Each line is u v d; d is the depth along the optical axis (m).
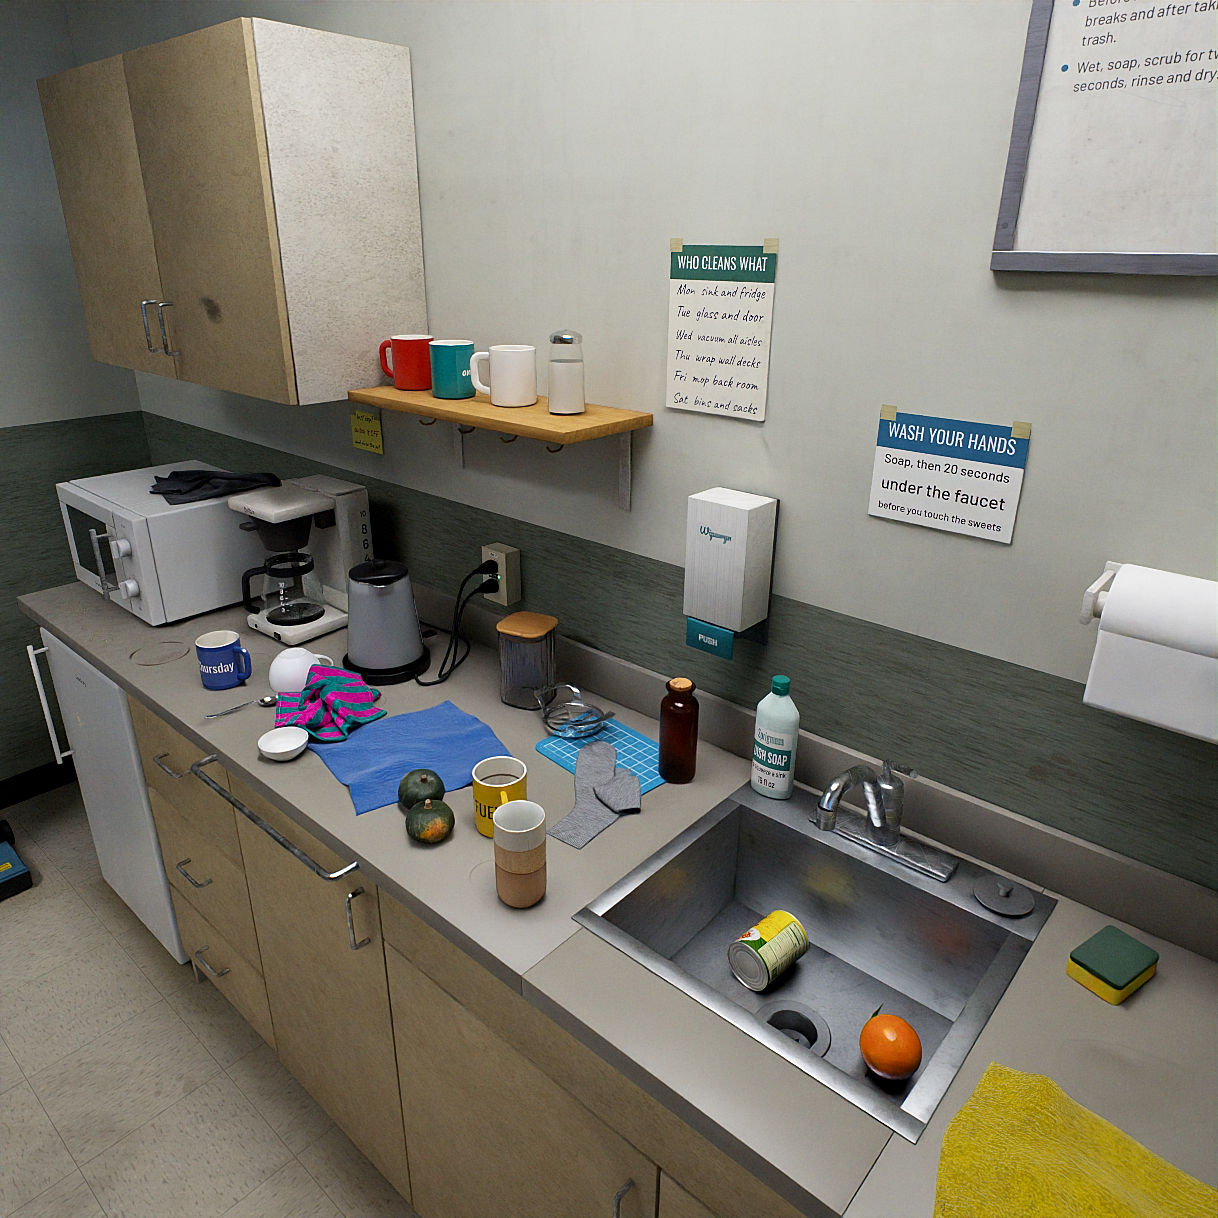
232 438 2.534
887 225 1.147
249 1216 1.694
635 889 1.226
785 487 1.358
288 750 1.499
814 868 1.347
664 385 1.458
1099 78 0.948
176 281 1.794
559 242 1.523
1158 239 0.953
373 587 1.724
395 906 1.309
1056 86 0.976
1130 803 1.146
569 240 1.507
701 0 1.231
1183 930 1.124
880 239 1.158
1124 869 1.153
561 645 1.783
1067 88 0.970
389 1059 1.486
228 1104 1.913
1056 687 1.168
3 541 2.704
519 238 1.582
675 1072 0.957
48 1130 1.855
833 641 1.378
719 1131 0.904
